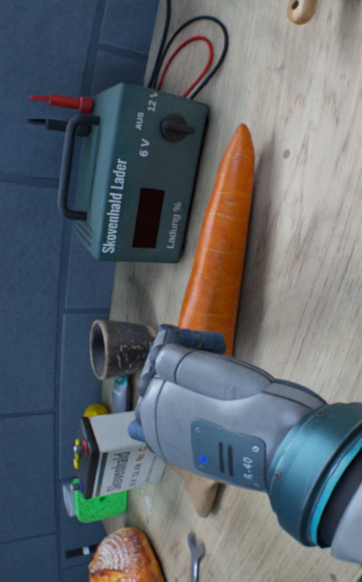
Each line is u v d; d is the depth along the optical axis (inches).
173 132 14.67
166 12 19.42
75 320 28.01
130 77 22.63
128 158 14.59
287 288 11.83
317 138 10.44
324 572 9.65
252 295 13.45
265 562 12.17
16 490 31.73
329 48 9.62
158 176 15.51
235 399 6.29
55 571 39.80
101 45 21.02
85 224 17.40
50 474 32.86
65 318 27.55
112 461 17.43
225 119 14.78
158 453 7.71
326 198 10.28
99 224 15.30
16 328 25.97
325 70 9.88
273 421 5.76
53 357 28.33
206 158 16.18
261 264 12.99
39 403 29.32
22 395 28.28
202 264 12.79
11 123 20.55
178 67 18.56
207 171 16.12
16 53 18.90
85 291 27.53
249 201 12.53
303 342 11.18
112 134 14.00
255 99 12.97
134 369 19.61
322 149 10.30
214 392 6.52
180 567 18.43
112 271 27.93
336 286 10.04
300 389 6.07
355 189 9.34
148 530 22.58
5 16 17.66
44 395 29.25
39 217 23.79
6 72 19.13
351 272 9.57
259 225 13.05
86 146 17.85
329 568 9.50
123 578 19.51
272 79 12.06
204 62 16.15
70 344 28.60
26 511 33.39
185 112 14.87
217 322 12.94
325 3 9.50
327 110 9.99
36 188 22.95
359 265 9.33
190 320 13.23
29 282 25.17
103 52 21.26
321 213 10.48
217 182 12.47
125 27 21.09
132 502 25.21
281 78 11.64
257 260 13.18
